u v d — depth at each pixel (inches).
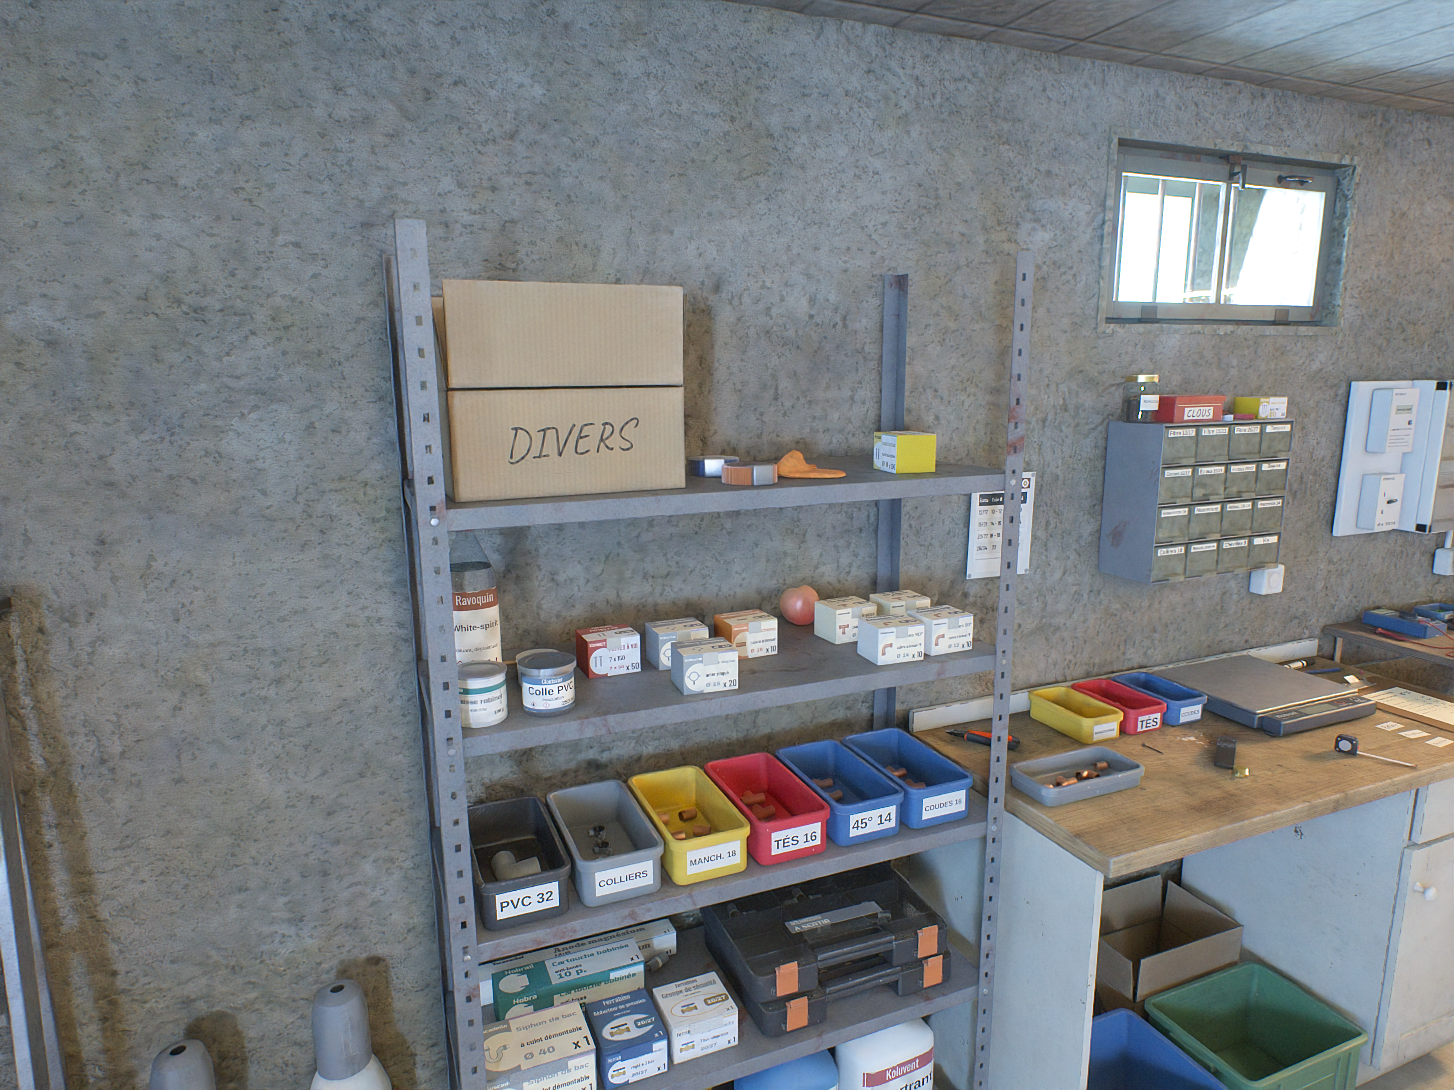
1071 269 79.35
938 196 72.88
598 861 54.66
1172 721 81.41
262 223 55.04
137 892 58.80
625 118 62.43
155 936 59.70
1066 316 80.00
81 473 53.77
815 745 71.65
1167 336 84.88
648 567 68.73
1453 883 79.77
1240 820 64.52
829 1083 67.28
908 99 70.21
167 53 51.59
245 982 62.33
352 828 63.50
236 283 54.99
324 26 54.46
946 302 74.75
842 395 72.71
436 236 58.93
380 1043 66.95
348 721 62.26
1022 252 57.70
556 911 54.34
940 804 64.61
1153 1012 81.04
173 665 57.23
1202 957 86.01
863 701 78.82
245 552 57.79
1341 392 95.99
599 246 63.30
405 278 43.96
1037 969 67.42
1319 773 71.81
